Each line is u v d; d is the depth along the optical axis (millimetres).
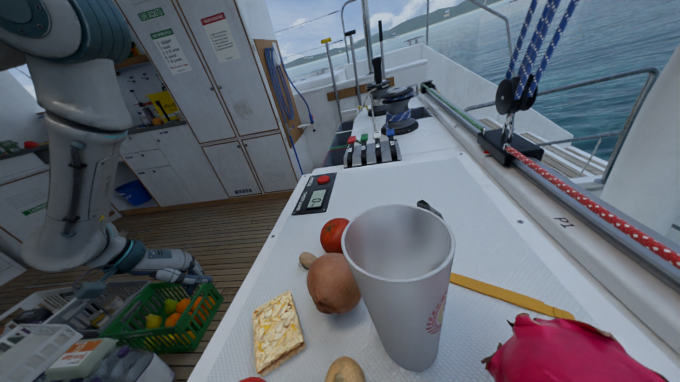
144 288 1404
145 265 472
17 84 2918
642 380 150
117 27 309
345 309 269
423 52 2786
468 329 258
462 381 226
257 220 2141
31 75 296
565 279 286
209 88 1936
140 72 2520
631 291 283
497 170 524
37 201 2358
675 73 440
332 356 264
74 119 309
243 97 1926
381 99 1243
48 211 366
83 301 1528
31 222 2314
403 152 785
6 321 1809
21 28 260
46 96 301
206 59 1826
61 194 354
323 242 364
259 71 1799
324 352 269
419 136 874
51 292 1631
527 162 437
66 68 292
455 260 331
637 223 323
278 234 478
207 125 2114
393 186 532
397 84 2186
